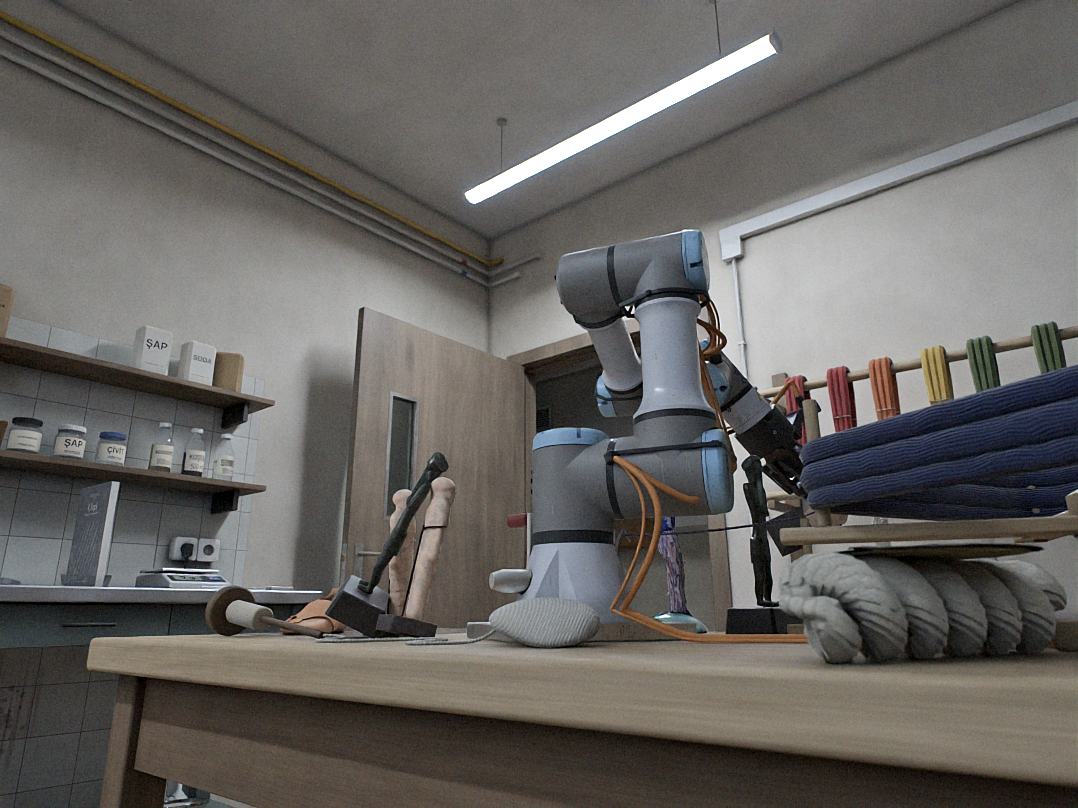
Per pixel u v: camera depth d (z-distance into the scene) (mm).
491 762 514
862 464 527
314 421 3185
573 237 3933
